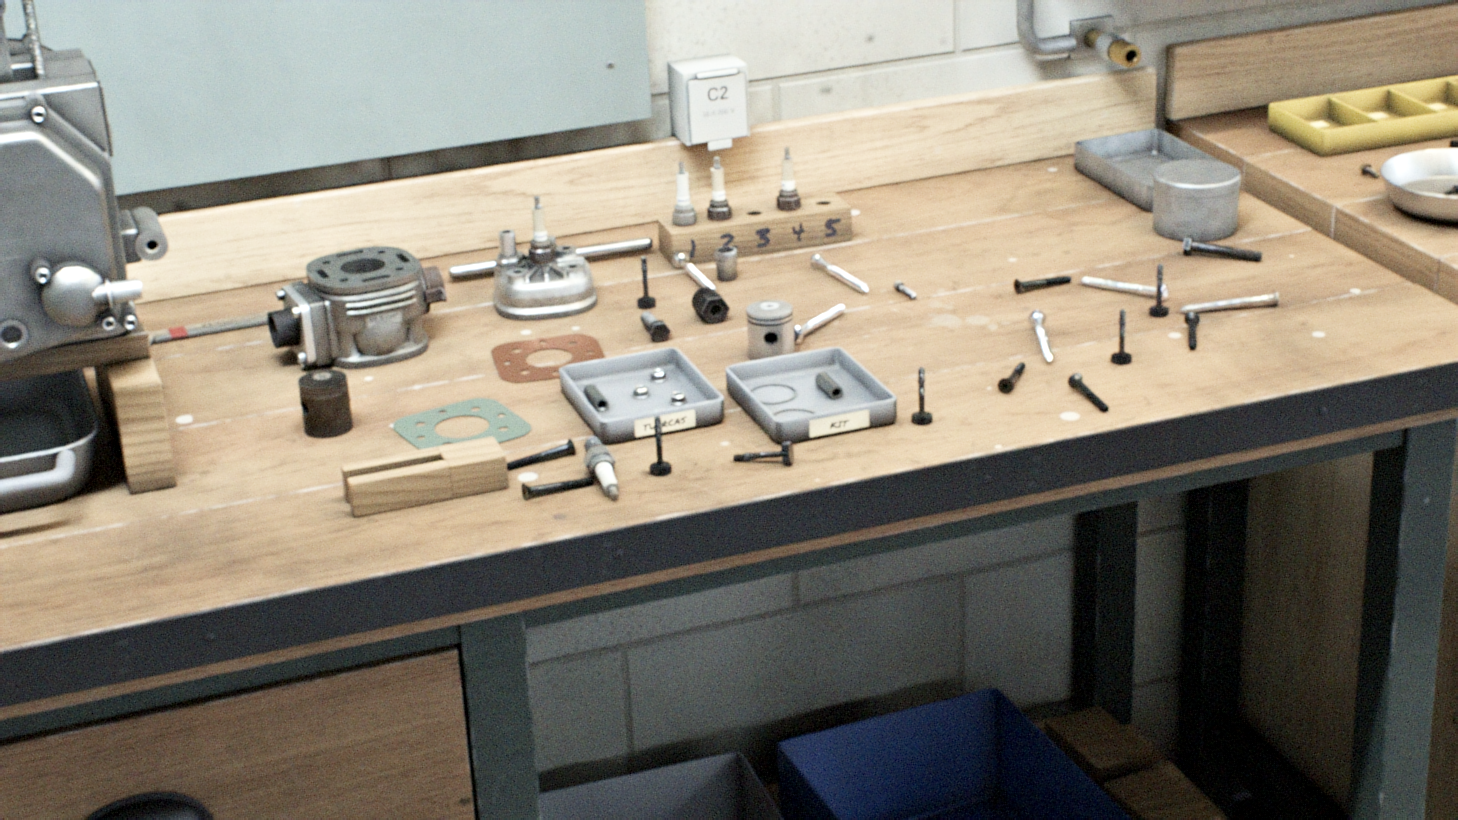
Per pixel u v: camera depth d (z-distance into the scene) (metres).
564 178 2.313
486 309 2.165
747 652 2.615
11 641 1.628
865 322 2.095
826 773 2.518
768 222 2.254
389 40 2.192
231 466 1.875
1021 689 2.765
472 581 1.720
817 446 1.860
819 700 2.672
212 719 1.737
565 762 2.586
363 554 1.724
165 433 1.824
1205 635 2.740
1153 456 1.889
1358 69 2.584
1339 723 2.589
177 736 1.732
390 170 2.270
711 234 2.241
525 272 2.133
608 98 2.287
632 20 2.266
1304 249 2.214
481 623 1.784
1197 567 2.726
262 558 1.725
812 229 2.272
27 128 1.706
